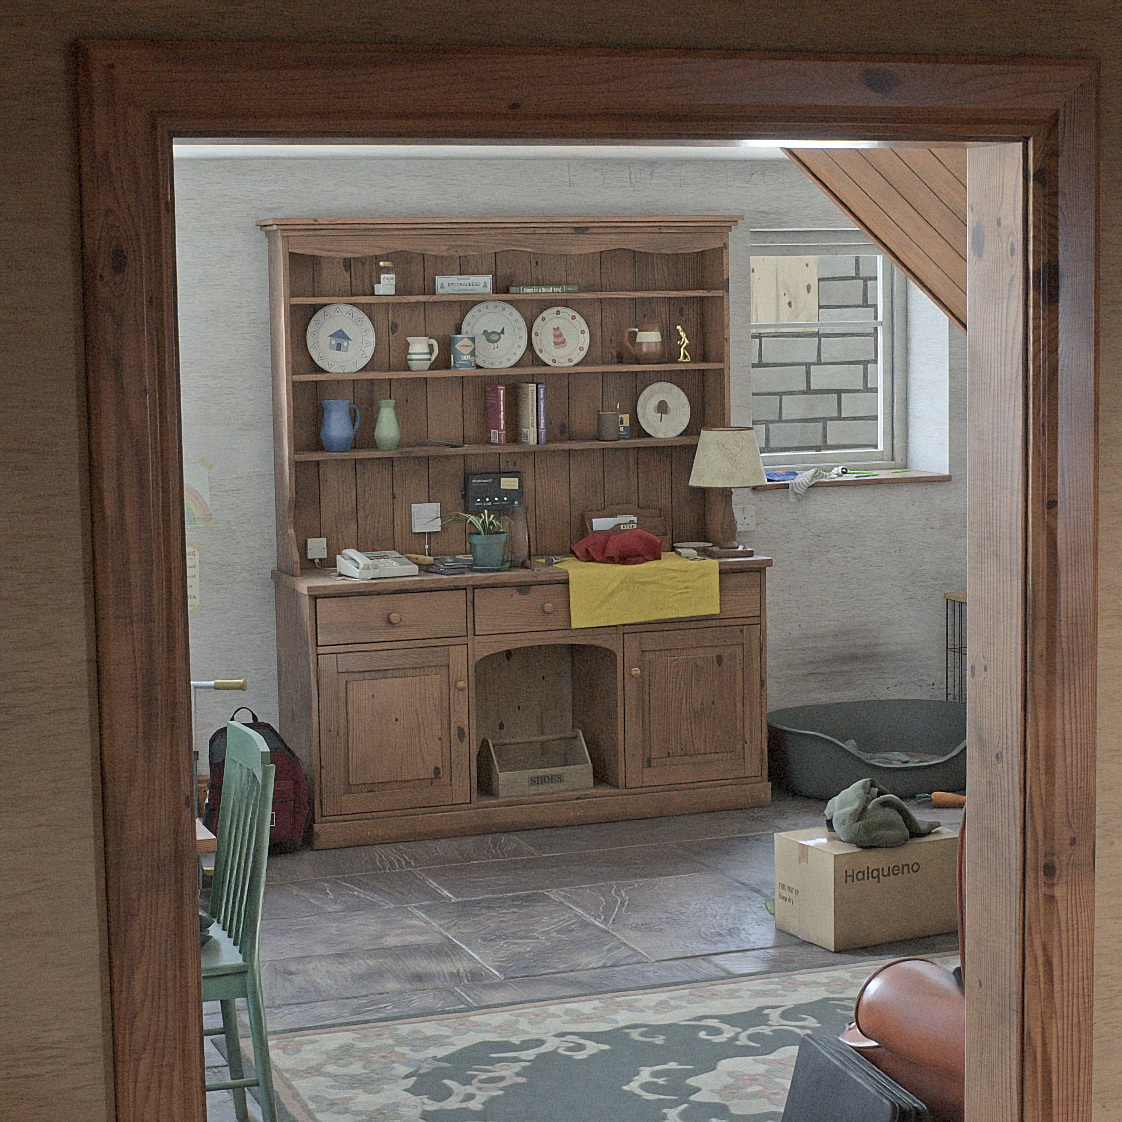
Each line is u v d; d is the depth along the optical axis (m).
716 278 8.531
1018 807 3.250
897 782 8.476
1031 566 3.203
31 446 2.749
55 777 2.795
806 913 6.692
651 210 8.590
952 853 6.734
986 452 3.278
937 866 6.714
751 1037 5.815
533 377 8.460
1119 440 3.245
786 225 8.776
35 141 2.717
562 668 8.607
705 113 2.978
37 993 2.813
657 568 8.176
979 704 3.333
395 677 7.938
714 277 8.547
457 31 2.873
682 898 7.193
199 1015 2.882
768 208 8.745
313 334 8.151
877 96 3.048
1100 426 3.233
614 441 8.424
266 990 6.315
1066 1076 3.291
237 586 8.206
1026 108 3.124
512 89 2.881
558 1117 5.276
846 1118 4.082
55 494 2.764
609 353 8.548
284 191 8.128
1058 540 3.203
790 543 8.907
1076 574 3.217
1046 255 3.163
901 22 3.073
